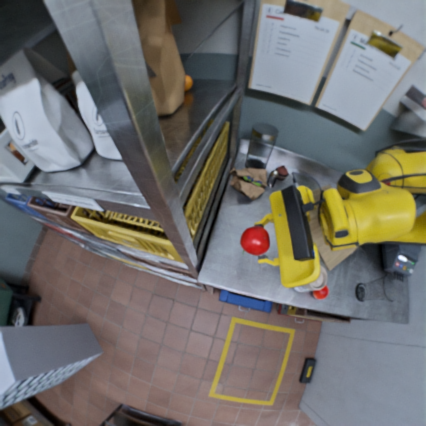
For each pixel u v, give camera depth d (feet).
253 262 1.718
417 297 1.396
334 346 3.152
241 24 0.635
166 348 3.886
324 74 0.860
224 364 3.774
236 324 4.141
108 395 3.235
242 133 2.001
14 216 3.239
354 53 0.509
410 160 0.575
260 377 3.633
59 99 0.394
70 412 2.755
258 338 4.013
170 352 3.853
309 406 2.826
